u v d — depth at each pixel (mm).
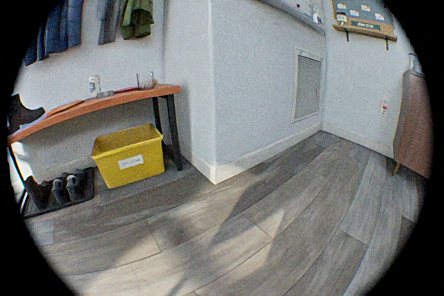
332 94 1269
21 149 481
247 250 472
